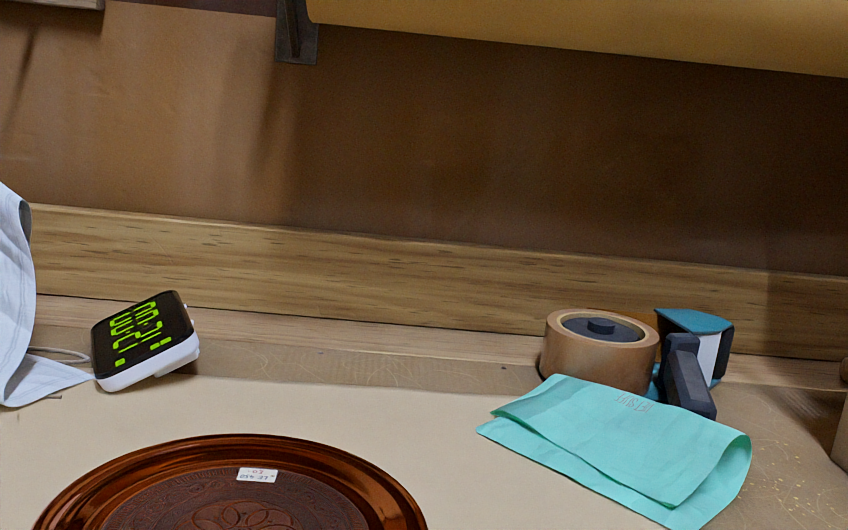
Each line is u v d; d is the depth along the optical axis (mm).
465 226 821
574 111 790
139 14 754
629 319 745
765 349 842
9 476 492
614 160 805
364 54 770
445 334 812
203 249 796
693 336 708
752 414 696
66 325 736
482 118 790
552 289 817
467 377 712
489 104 786
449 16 591
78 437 545
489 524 494
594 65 778
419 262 806
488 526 492
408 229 820
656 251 833
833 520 540
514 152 800
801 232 831
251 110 782
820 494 572
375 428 600
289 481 515
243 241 795
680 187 815
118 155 791
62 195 801
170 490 491
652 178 811
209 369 674
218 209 809
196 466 521
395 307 819
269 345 738
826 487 583
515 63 776
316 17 610
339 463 533
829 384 784
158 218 788
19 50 761
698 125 797
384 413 625
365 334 790
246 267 803
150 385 632
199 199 806
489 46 771
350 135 791
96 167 794
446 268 808
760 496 561
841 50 599
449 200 812
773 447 638
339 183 805
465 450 582
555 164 805
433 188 809
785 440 652
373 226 818
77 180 797
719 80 785
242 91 777
